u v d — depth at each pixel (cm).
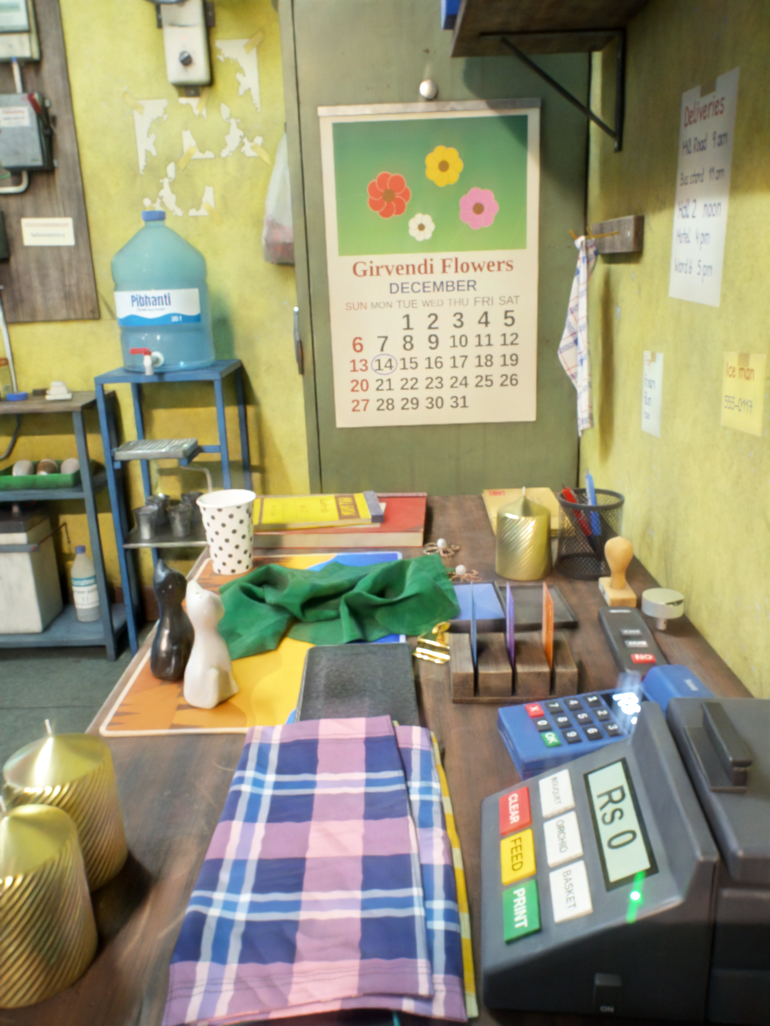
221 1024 42.3
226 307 252.0
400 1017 43.3
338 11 122.8
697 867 39.1
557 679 73.0
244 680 79.3
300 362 137.3
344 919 48.8
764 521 71.4
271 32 230.5
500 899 46.3
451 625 87.8
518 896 45.4
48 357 256.6
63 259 247.1
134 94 235.2
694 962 40.6
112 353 256.2
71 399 239.2
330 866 53.2
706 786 43.6
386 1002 42.5
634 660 76.8
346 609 87.0
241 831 56.7
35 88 233.8
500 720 67.7
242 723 71.7
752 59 70.4
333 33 123.7
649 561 104.9
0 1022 43.8
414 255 132.3
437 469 142.8
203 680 73.5
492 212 130.4
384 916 48.9
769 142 67.9
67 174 240.3
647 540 105.4
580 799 50.4
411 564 92.0
